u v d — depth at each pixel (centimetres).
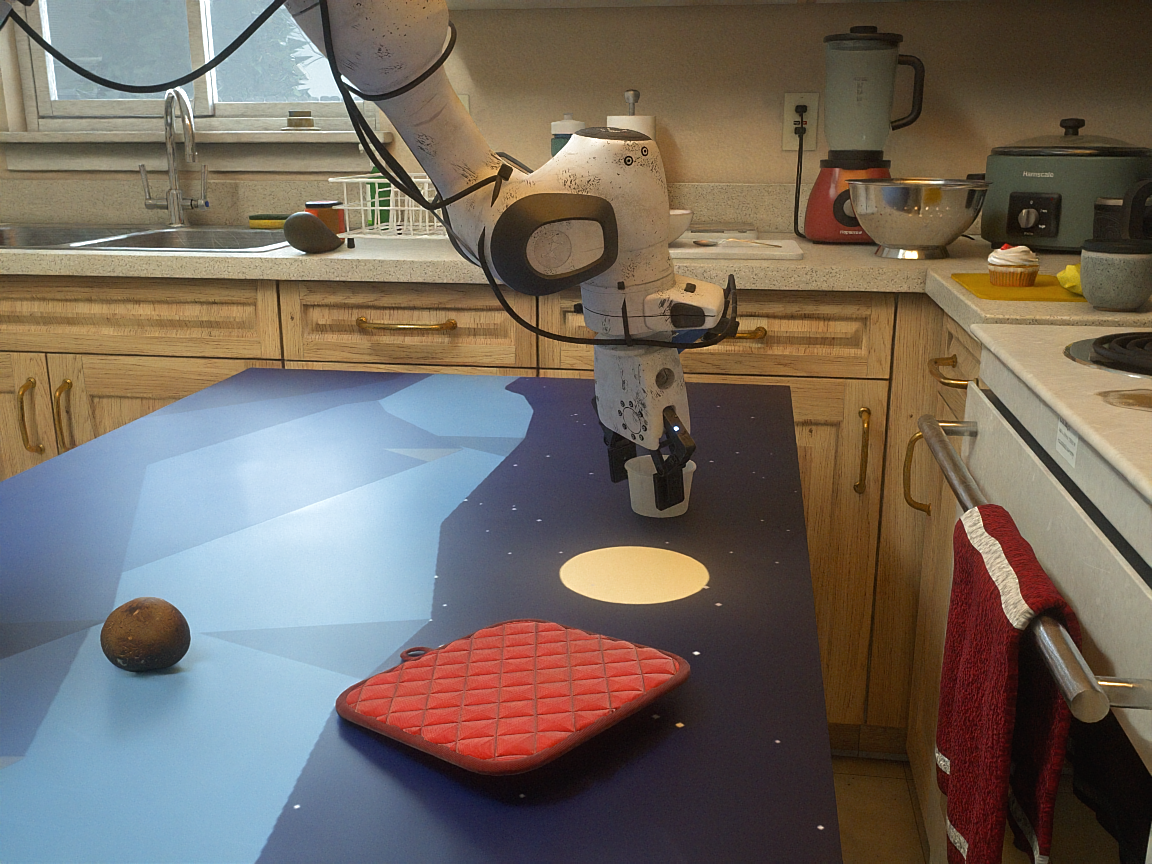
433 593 92.7
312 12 81.4
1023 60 219.7
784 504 114.8
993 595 79.4
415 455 132.4
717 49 228.1
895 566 187.7
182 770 66.9
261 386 168.6
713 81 229.9
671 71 230.7
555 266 93.9
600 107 234.8
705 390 165.7
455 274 183.9
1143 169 184.7
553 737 65.0
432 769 67.0
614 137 94.3
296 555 101.0
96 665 80.2
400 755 68.5
